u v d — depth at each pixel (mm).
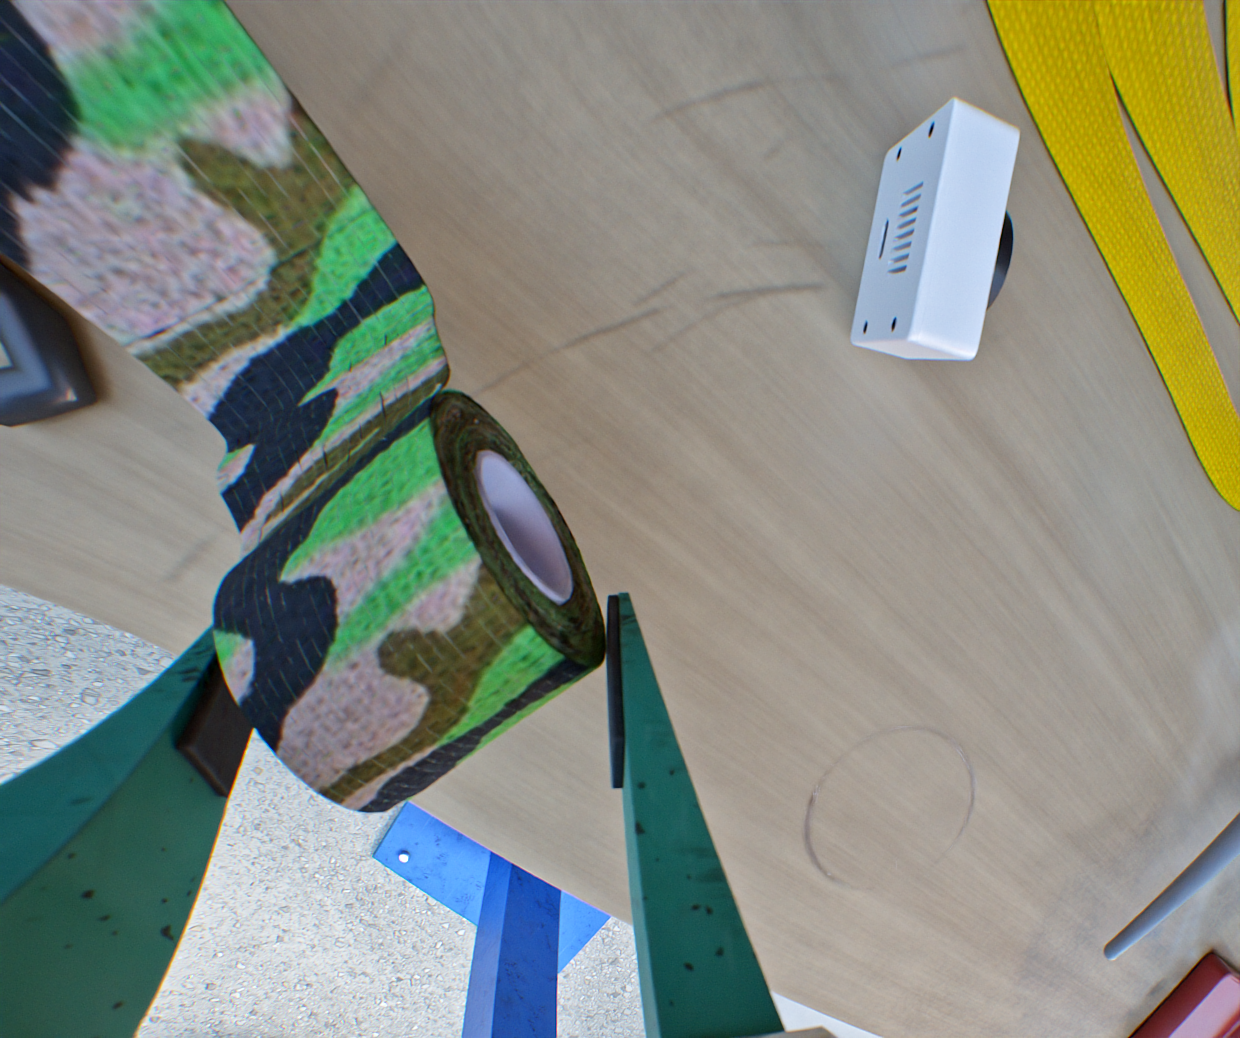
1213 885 337
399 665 83
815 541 188
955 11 131
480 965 853
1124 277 172
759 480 176
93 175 82
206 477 130
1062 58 140
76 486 125
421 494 77
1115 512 212
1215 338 192
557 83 118
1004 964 303
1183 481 214
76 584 132
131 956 68
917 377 175
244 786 926
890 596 203
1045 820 267
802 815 230
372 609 79
